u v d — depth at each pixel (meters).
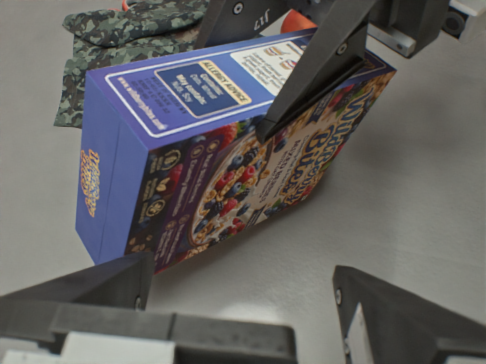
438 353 0.086
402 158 0.417
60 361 0.084
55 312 0.099
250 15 0.252
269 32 0.528
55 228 0.446
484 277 0.353
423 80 0.456
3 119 0.536
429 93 0.447
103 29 0.563
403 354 0.103
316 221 0.401
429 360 0.089
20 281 0.424
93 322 0.091
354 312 0.148
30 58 0.583
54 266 0.425
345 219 0.397
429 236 0.377
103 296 0.125
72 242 0.435
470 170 0.399
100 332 0.089
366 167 0.419
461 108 0.432
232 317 0.372
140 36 0.540
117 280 0.139
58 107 0.526
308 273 0.379
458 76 0.451
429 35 0.215
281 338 0.085
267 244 0.398
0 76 0.576
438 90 0.447
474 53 0.461
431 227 0.380
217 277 0.392
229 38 0.256
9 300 0.102
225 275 0.391
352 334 0.149
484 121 0.421
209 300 0.383
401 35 0.215
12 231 0.454
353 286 0.151
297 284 0.376
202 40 0.249
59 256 0.430
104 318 0.091
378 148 0.426
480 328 0.096
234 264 0.395
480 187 0.390
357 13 0.179
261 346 0.084
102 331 0.089
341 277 0.169
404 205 0.394
